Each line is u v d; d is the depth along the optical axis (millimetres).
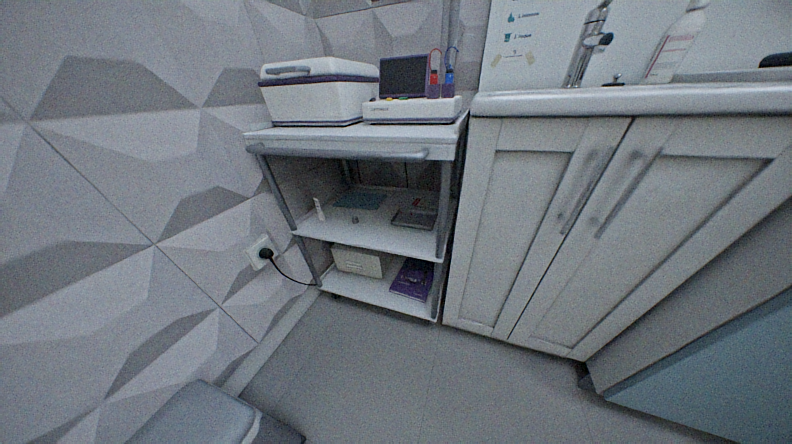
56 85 315
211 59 479
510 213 460
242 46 527
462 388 709
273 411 681
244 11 544
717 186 324
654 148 288
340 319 947
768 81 351
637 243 411
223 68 498
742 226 337
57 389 369
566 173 373
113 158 376
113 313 397
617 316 522
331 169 969
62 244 334
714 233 355
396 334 877
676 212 361
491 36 602
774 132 270
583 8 520
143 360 462
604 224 365
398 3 661
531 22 561
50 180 325
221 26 481
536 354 788
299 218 772
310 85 503
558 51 577
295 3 674
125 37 360
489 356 789
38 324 336
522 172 402
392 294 882
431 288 899
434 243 640
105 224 383
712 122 282
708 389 435
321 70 481
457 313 738
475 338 848
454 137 379
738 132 279
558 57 584
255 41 581
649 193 357
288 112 566
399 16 668
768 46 469
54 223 326
